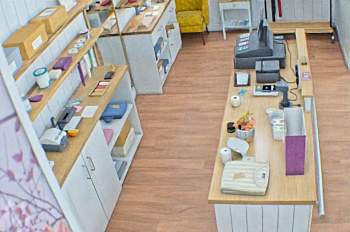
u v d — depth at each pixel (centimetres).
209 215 340.2
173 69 554.1
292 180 232.6
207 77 523.4
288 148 224.7
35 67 303.1
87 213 302.4
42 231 85.6
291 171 234.3
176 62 569.1
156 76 494.9
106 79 370.8
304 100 294.5
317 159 282.9
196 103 479.5
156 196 368.1
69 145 297.9
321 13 582.7
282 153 252.9
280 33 596.6
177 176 385.4
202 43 605.5
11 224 74.9
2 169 73.3
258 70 314.9
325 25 562.5
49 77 299.4
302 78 290.1
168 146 423.7
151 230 336.2
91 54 366.2
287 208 225.4
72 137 305.6
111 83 363.3
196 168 390.3
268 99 302.7
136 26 476.0
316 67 504.1
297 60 342.8
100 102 340.1
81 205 293.7
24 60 260.0
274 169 242.7
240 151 255.0
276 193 226.8
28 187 81.6
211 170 384.8
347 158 365.2
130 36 469.5
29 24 293.3
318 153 287.5
